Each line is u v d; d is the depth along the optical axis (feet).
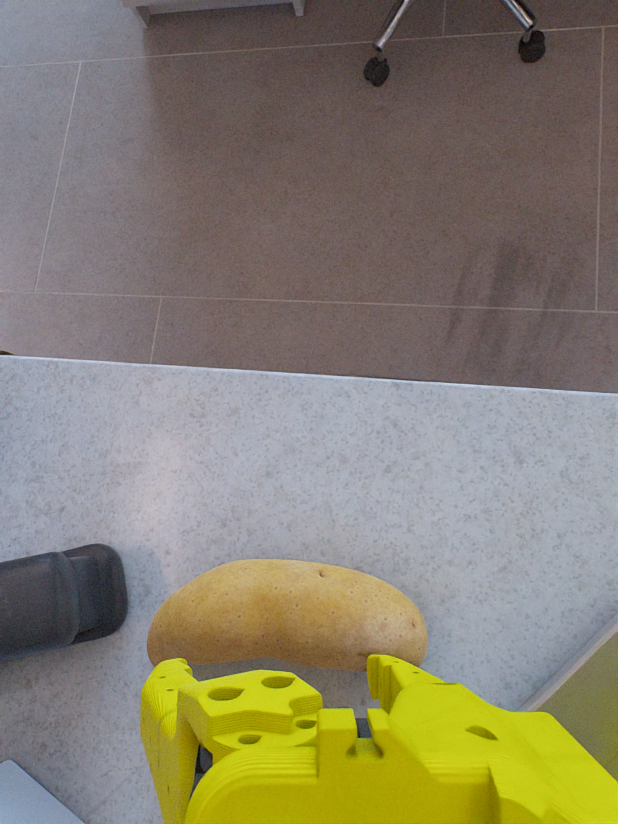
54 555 0.692
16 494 0.859
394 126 4.119
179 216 4.350
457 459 0.737
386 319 3.863
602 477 0.698
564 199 3.766
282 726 0.290
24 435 0.875
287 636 0.631
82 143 4.669
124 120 4.625
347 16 4.374
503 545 0.706
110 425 0.848
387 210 4.009
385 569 0.730
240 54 4.512
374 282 3.930
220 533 0.783
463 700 0.313
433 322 3.793
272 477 0.783
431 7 4.238
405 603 0.650
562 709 0.632
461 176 3.943
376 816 0.247
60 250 4.516
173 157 4.461
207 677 0.751
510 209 3.828
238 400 0.814
